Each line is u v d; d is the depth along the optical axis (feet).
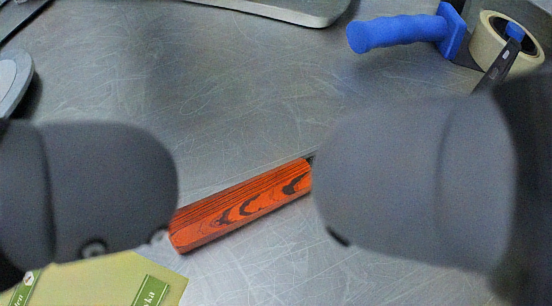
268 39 1.119
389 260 0.700
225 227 0.686
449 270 0.678
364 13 1.242
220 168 0.830
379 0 1.317
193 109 0.937
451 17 0.982
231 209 0.684
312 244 0.724
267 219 0.757
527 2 1.188
